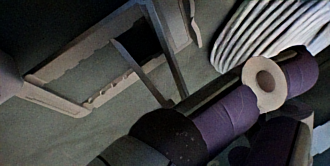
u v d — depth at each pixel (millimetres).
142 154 66
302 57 98
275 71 90
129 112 334
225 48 278
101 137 351
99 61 213
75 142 317
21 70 174
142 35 217
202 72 363
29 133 243
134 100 313
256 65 88
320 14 227
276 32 237
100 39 184
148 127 72
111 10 175
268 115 105
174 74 157
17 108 204
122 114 327
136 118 366
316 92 415
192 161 70
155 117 74
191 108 77
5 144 235
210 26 269
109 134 358
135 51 230
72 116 250
